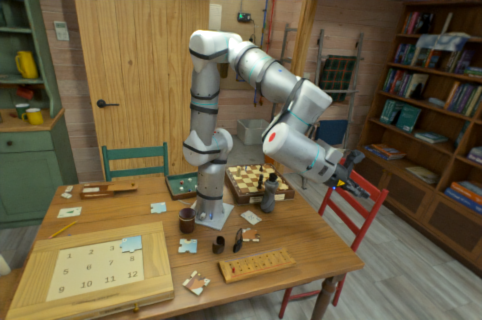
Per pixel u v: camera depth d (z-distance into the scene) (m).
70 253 0.971
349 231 2.376
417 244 2.293
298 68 2.627
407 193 2.498
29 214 2.047
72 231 1.123
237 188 1.409
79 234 1.048
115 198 1.350
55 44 1.953
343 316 1.652
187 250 1.070
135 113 2.144
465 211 2.052
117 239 1.042
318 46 2.601
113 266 0.935
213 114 0.983
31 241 1.990
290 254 1.075
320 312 1.271
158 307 0.856
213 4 3.304
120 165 2.271
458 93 2.080
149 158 2.384
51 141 1.852
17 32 1.846
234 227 1.225
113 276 0.900
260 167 1.593
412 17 2.380
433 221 2.287
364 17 2.609
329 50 2.658
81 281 0.873
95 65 1.854
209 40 0.828
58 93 2.077
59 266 0.918
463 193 2.082
